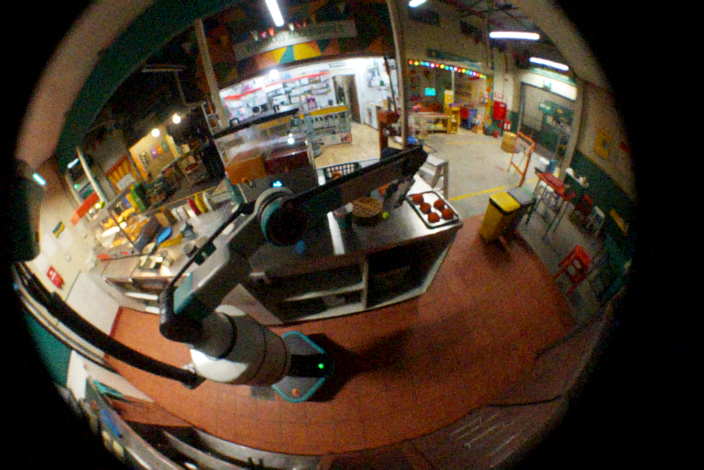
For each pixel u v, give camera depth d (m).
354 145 4.461
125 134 3.069
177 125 3.502
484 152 3.287
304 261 0.763
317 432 0.626
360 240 0.796
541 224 1.342
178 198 4.344
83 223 0.724
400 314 1.267
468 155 3.228
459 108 4.798
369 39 2.802
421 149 0.415
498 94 3.286
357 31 2.669
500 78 2.877
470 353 0.808
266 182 0.880
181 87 2.905
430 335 1.054
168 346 1.149
